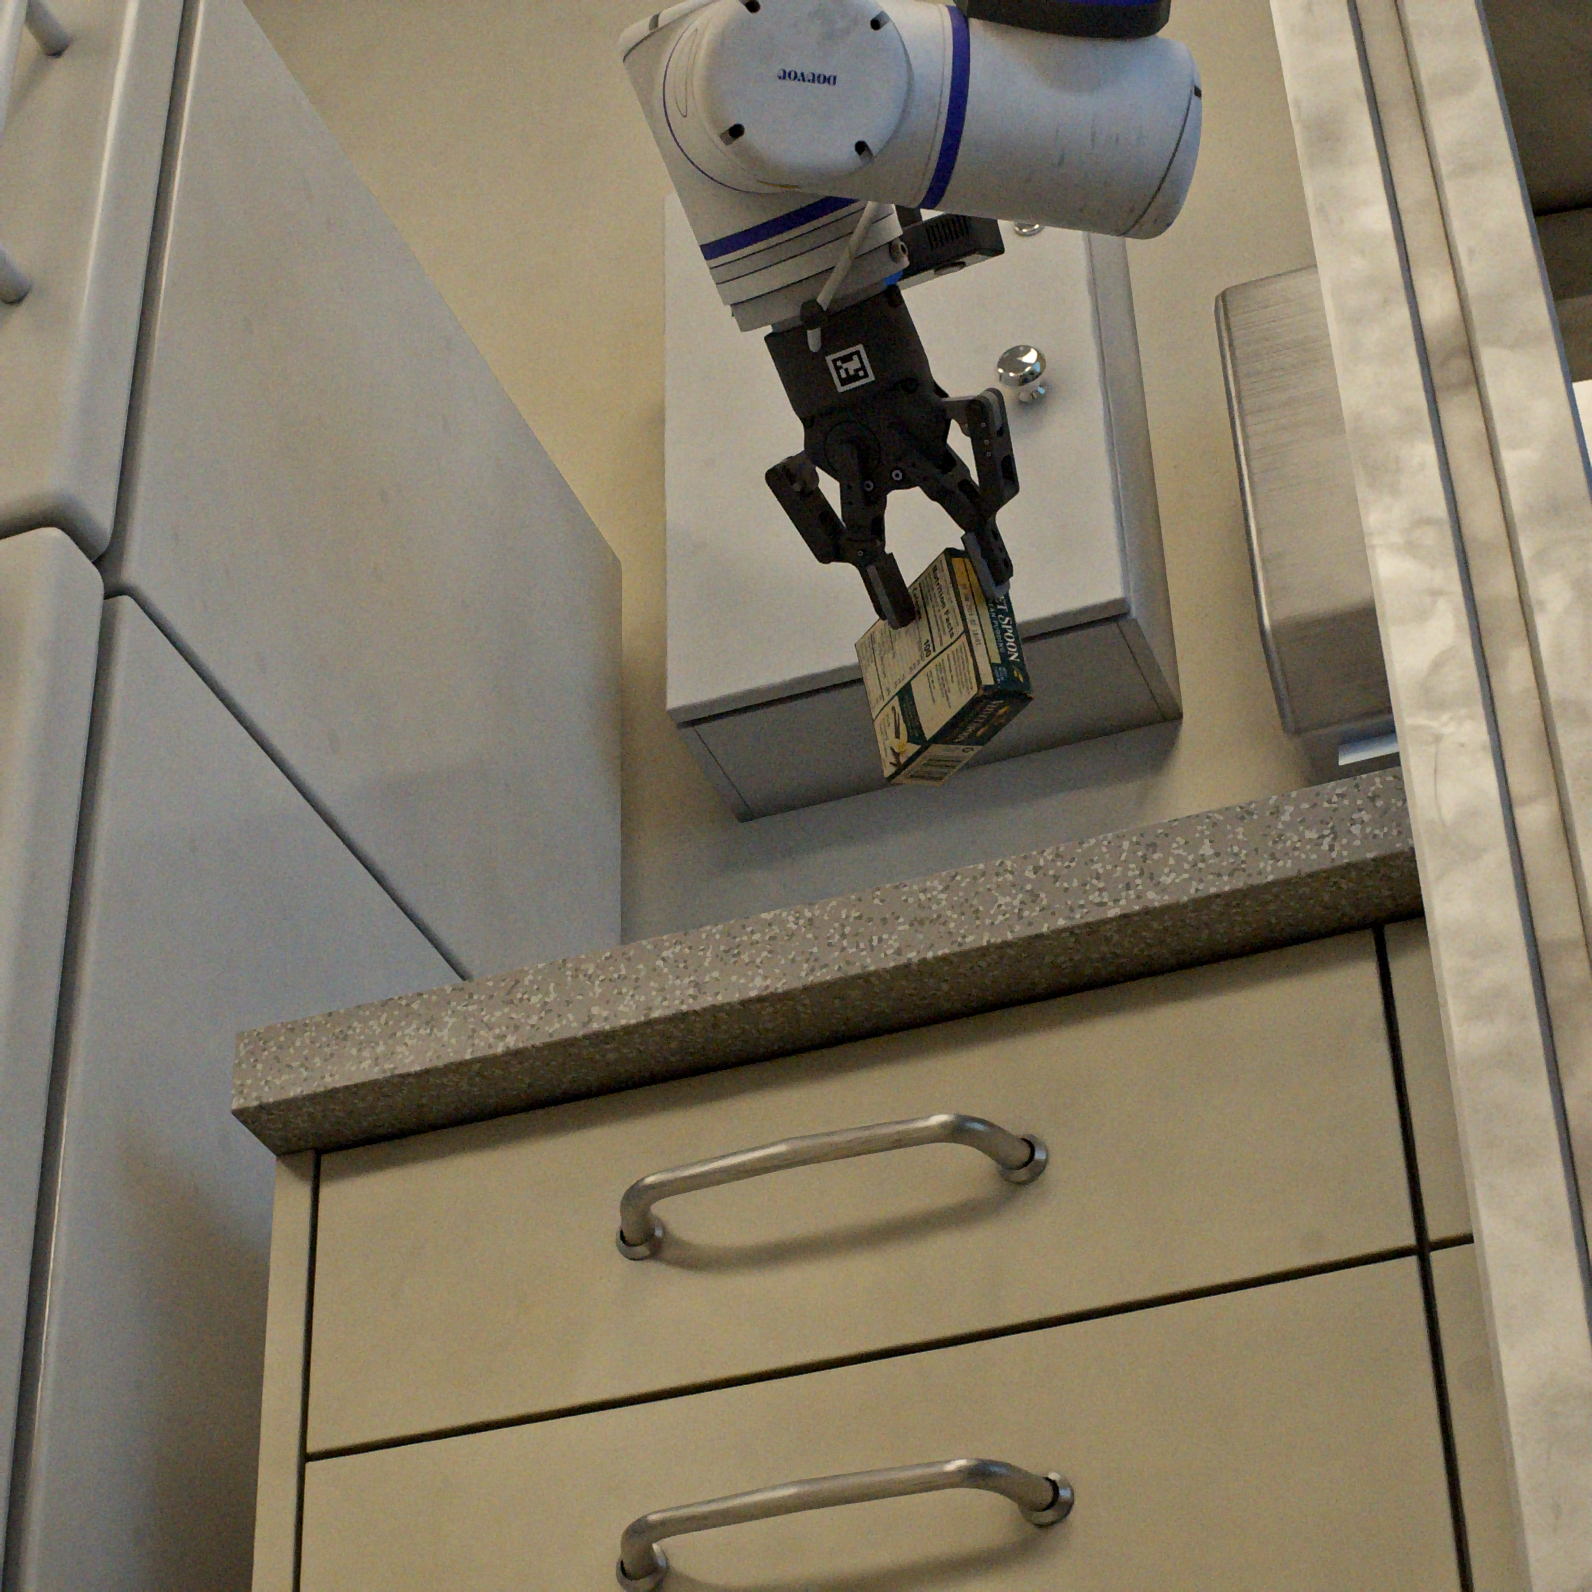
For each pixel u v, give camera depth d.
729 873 2.196
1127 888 1.315
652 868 2.221
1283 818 1.306
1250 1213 1.263
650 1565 1.260
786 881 2.176
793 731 2.134
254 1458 1.500
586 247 2.577
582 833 2.105
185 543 1.655
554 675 2.123
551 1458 1.314
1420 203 0.614
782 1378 1.298
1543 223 0.945
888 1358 1.286
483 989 1.403
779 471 1.782
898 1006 1.359
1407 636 0.552
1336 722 1.975
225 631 1.676
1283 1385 1.219
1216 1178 1.277
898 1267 1.306
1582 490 0.559
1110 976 1.344
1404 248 0.602
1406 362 0.585
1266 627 1.987
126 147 1.690
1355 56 0.630
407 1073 1.394
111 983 1.480
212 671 1.652
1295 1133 1.275
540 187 2.635
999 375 2.130
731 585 2.154
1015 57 1.583
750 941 1.367
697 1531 1.233
